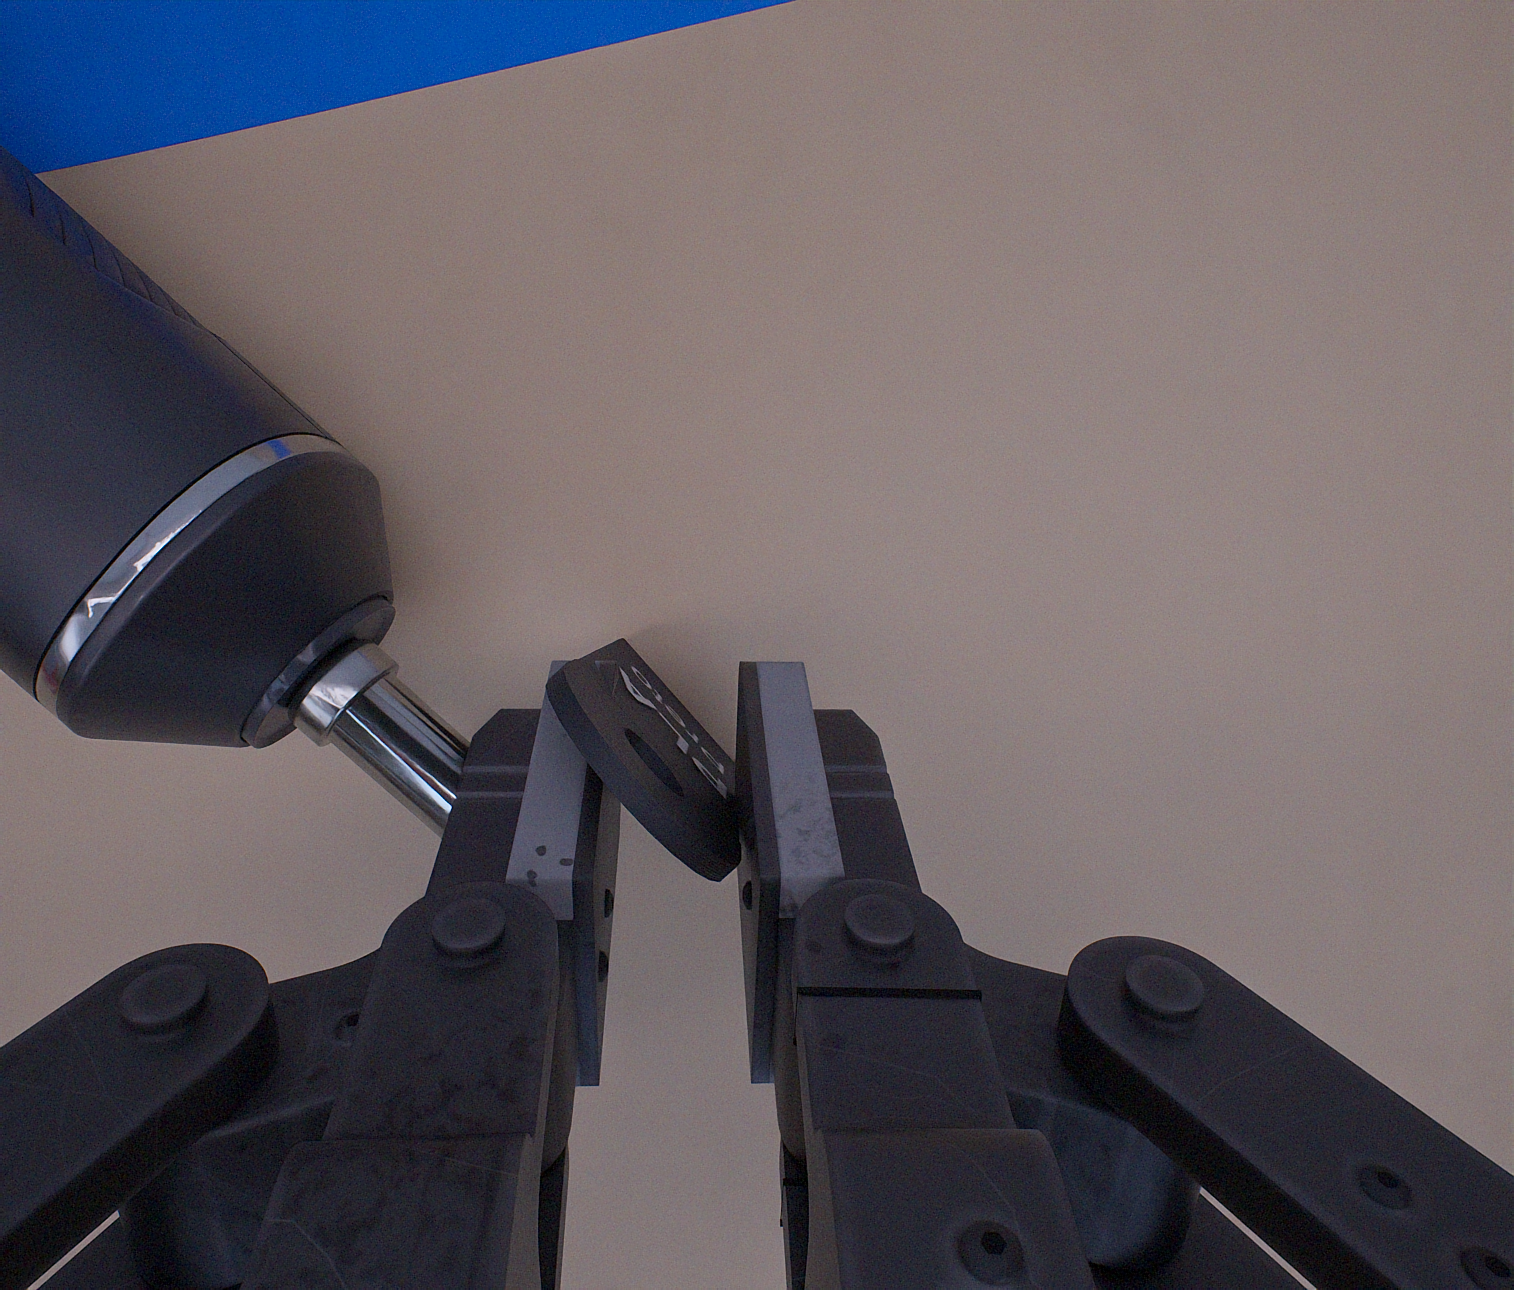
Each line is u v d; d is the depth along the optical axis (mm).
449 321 149
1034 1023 82
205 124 148
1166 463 150
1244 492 150
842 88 147
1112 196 148
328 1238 55
